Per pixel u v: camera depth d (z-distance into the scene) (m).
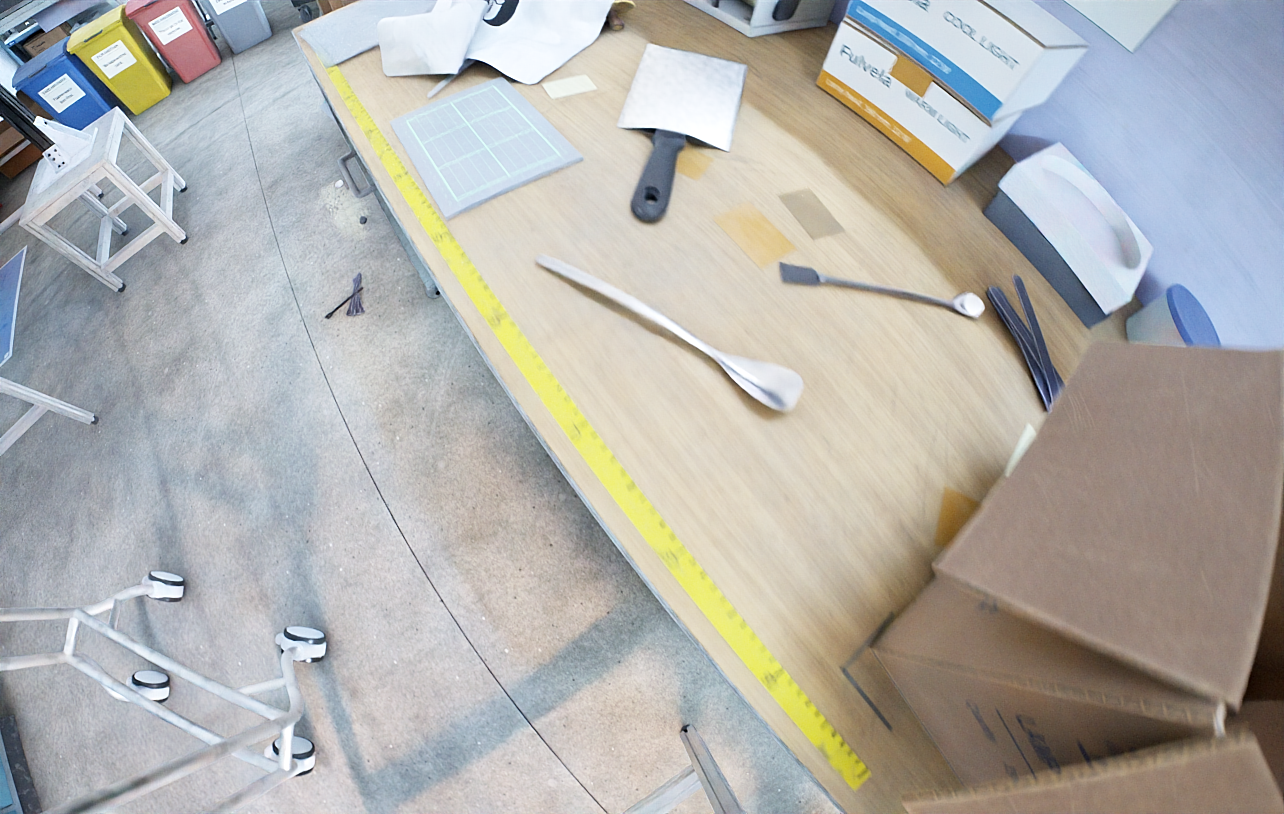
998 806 0.095
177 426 0.995
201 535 0.903
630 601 0.974
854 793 0.208
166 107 1.565
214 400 1.037
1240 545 0.079
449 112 0.375
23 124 0.610
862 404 0.300
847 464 0.284
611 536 0.260
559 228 0.332
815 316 0.322
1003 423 0.306
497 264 0.316
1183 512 0.103
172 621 0.807
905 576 0.260
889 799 0.206
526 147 0.359
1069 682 0.108
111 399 0.992
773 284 0.329
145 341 1.076
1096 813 0.073
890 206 0.378
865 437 0.292
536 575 0.978
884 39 0.344
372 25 0.456
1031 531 0.145
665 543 0.258
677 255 0.331
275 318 1.145
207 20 1.728
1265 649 0.145
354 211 1.303
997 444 0.299
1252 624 0.063
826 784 0.210
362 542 0.960
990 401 0.312
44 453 0.887
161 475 0.939
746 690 0.231
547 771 0.819
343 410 1.069
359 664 0.858
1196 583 0.083
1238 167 0.227
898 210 0.378
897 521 0.273
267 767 0.537
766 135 0.397
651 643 0.944
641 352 0.300
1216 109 0.219
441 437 1.069
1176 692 0.070
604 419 0.282
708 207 0.352
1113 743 0.088
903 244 0.361
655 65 0.386
